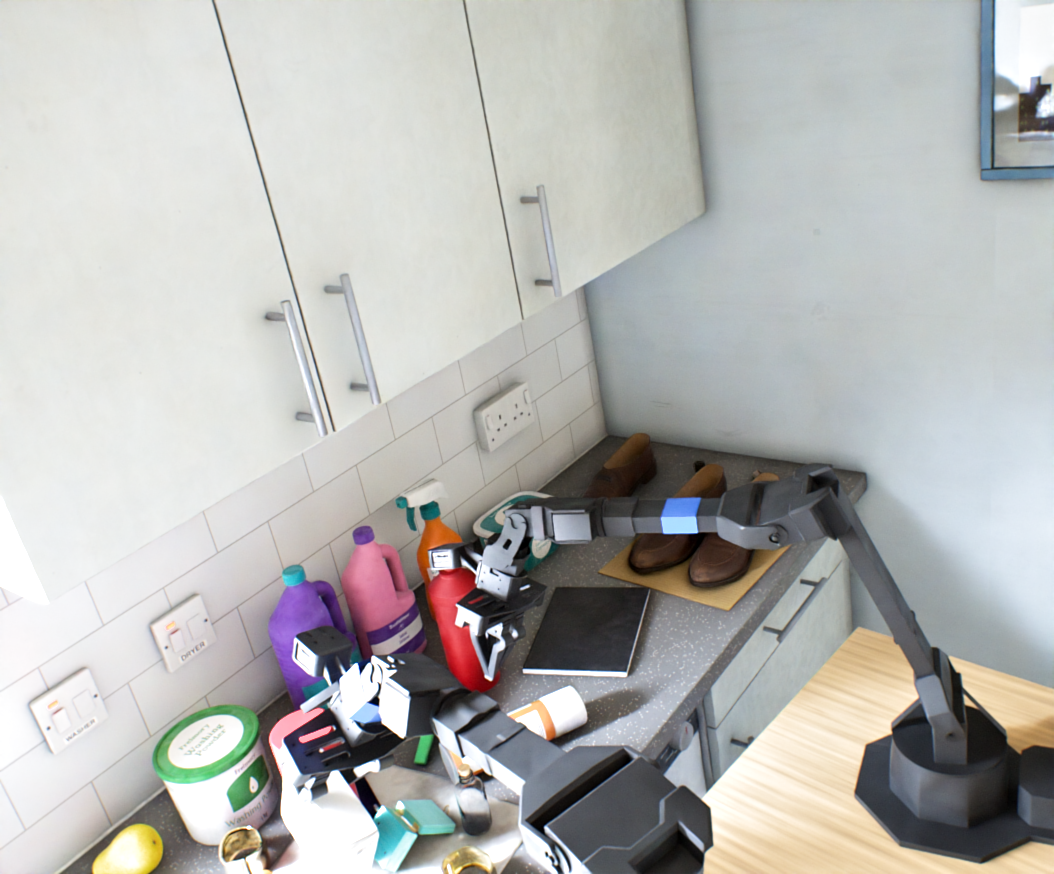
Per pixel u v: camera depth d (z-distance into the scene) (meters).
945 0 1.551
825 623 2.035
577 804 0.686
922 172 1.682
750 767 1.298
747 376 2.064
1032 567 1.869
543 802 0.702
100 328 1.016
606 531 1.161
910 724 1.202
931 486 1.922
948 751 1.132
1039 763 1.151
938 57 1.592
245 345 1.155
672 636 1.636
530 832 0.681
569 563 1.890
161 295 1.065
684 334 2.112
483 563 1.229
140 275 1.043
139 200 1.032
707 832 0.658
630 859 0.645
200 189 1.085
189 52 1.054
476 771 1.408
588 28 1.583
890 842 1.156
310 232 1.208
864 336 1.871
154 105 1.031
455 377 1.926
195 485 1.127
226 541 1.560
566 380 2.211
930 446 1.887
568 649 1.638
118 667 1.442
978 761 1.134
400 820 1.322
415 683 0.861
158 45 1.026
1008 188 1.613
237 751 1.370
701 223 1.974
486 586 1.239
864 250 1.800
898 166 1.701
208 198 1.094
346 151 1.235
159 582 1.477
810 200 1.820
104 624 1.416
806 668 1.984
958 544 1.941
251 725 1.416
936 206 1.692
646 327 2.164
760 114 1.807
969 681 1.366
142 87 1.019
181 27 1.044
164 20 1.028
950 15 1.556
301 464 1.657
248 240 1.141
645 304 2.139
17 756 1.341
